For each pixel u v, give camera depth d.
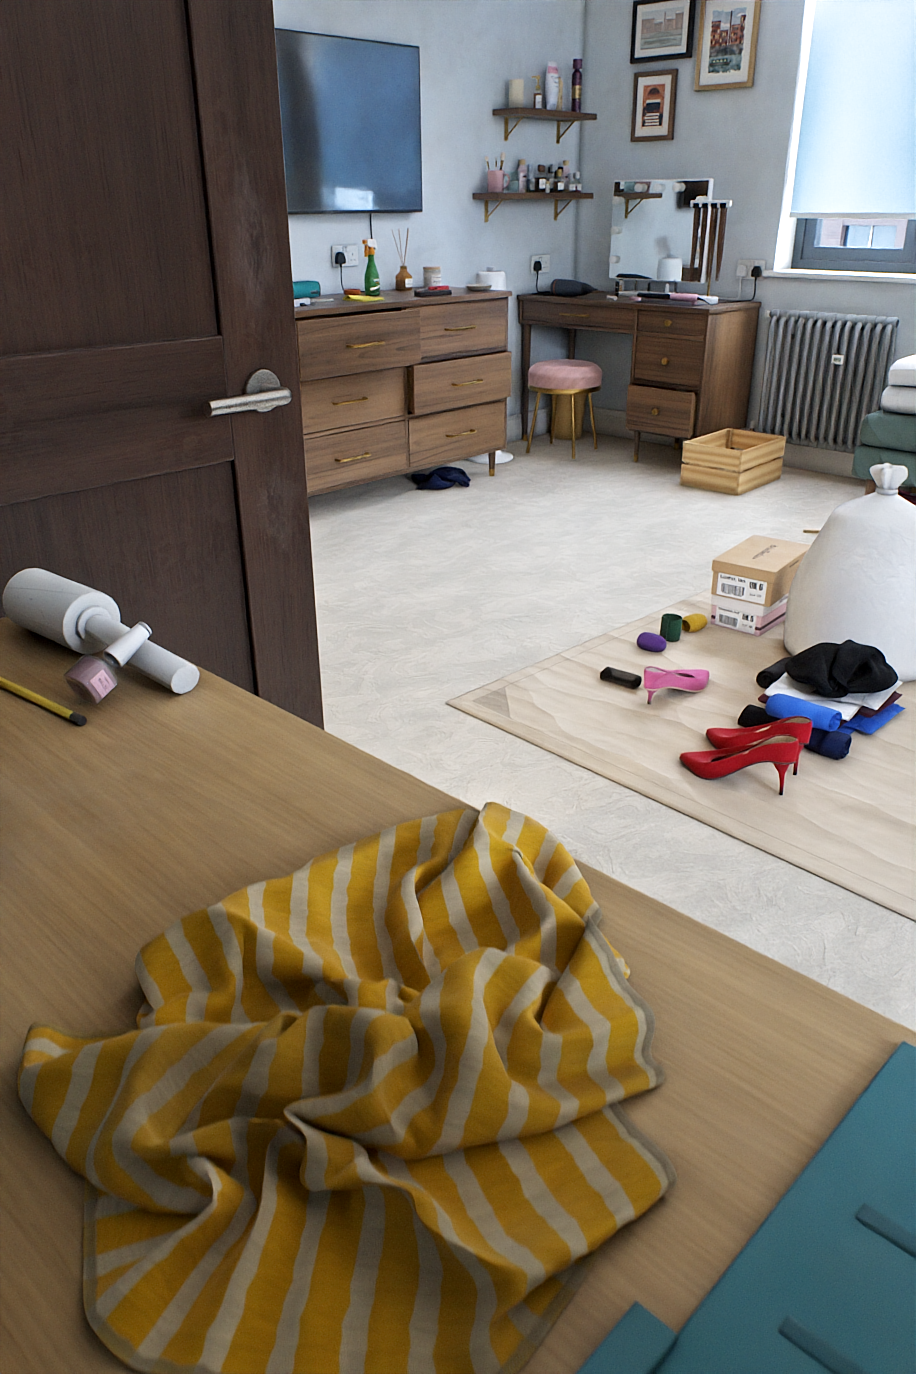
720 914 1.919
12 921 0.561
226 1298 0.357
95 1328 0.352
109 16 1.041
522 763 2.435
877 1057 0.470
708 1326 0.354
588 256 5.544
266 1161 0.406
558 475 4.958
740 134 4.770
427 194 4.742
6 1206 0.402
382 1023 0.435
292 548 1.396
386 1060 0.423
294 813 0.658
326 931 0.543
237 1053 0.453
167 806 0.667
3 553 1.128
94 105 1.056
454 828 0.627
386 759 2.455
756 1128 0.434
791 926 1.887
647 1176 0.402
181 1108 0.428
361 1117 0.409
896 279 4.467
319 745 0.740
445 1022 0.442
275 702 1.457
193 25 1.092
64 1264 0.380
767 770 2.385
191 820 0.651
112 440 1.167
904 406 4.032
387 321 4.012
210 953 0.504
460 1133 0.412
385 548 3.936
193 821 0.650
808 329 4.686
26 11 0.987
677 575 3.640
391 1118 0.415
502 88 4.880
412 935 0.521
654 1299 0.367
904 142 4.344
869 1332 0.352
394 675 2.888
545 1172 0.413
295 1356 0.345
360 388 4.153
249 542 1.343
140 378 1.169
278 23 3.970
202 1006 0.479
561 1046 0.448
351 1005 0.466
